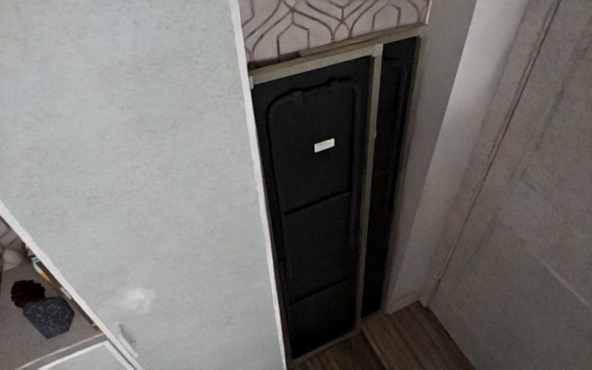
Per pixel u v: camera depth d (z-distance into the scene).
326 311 1.693
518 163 1.199
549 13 0.954
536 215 1.198
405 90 1.178
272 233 1.210
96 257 0.689
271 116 0.958
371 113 1.099
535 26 0.984
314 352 1.843
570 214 1.086
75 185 0.579
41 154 0.525
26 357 0.828
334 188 1.248
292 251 1.343
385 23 1.018
